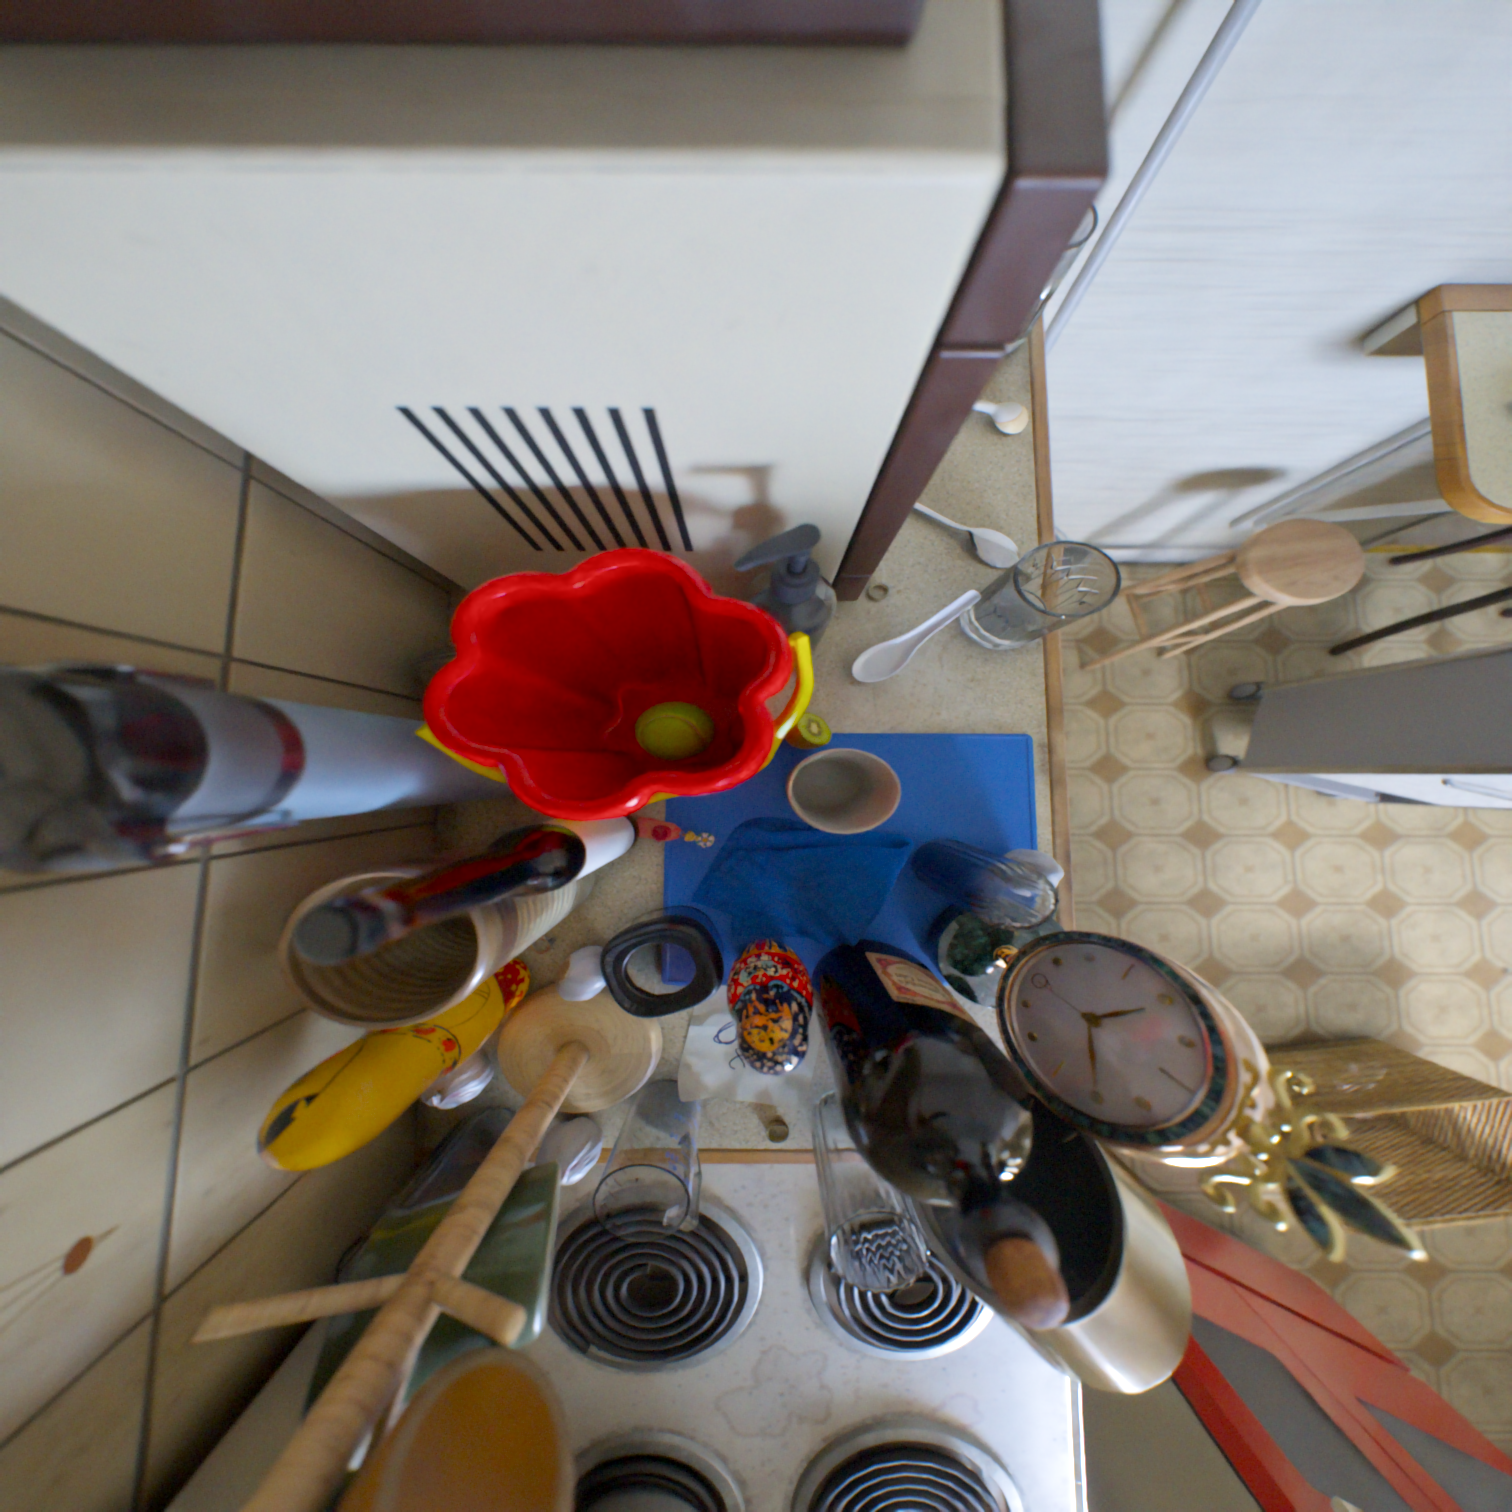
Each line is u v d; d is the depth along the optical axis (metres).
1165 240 0.531
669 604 0.251
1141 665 1.297
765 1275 0.346
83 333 0.141
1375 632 1.218
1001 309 0.133
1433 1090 1.013
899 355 0.147
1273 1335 0.819
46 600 0.160
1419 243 0.533
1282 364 0.691
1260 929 1.235
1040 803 0.361
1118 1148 0.194
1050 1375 0.340
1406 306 0.605
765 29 0.100
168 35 0.101
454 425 0.178
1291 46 0.389
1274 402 0.761
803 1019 0.250
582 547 0.274
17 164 0.102
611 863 0.357
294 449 0.192
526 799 0.191
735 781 0.197
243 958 0.222
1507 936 1.233
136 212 0.110
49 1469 0.162
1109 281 0.575
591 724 0.339
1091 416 0.793
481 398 0.165
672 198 0.107
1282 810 1.262
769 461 0.198
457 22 0.099
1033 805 0.359
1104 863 1.250
